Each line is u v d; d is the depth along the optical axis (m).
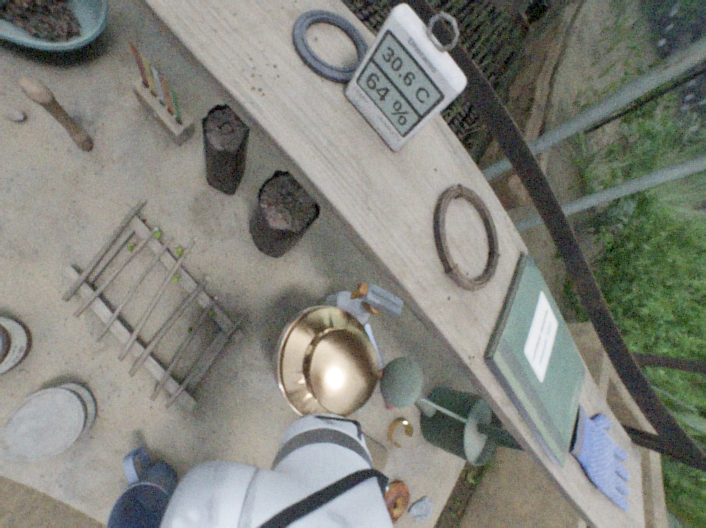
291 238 0.478
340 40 0.260
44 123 0.443
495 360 0.267
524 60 2.934
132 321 0.473
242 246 0.582
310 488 0.121
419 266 0.257
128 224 0.480
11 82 0.434
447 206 0.268
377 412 0.657
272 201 0.451
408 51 0.180
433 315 0.256
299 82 0.232
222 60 0.206
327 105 0.241
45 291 0.413
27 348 0.388
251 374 0.555
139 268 0.491
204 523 0.094
